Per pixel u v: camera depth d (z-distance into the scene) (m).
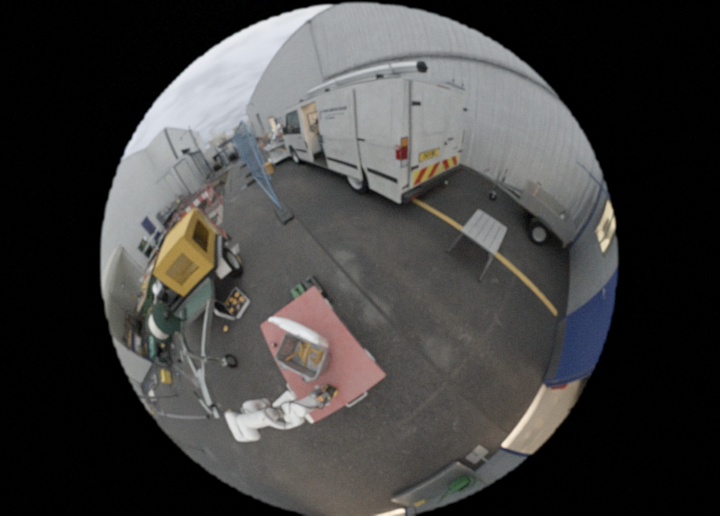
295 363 0.864
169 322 0.958
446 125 1.591
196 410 0.857
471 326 1.397
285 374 0.852
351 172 2.542
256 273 2.196
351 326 1.617
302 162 4.553
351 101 1.464
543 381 0.677
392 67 0.965
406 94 1.045
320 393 0.635
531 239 1.809
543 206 1.412
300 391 0.783
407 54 1.650
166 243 1.143
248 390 1.226
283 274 2.115
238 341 1.596
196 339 1.601
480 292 1.585
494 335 1.270
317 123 2.825
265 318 1.763
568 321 0.763
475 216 1.614
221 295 2.045
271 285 2.036
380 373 0.818
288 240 2.492
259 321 1.744
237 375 1.328
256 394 1.206
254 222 3.023
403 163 1.703
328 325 1.034
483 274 1.556
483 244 1.376
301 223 2.689
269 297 1.931
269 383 1.295
